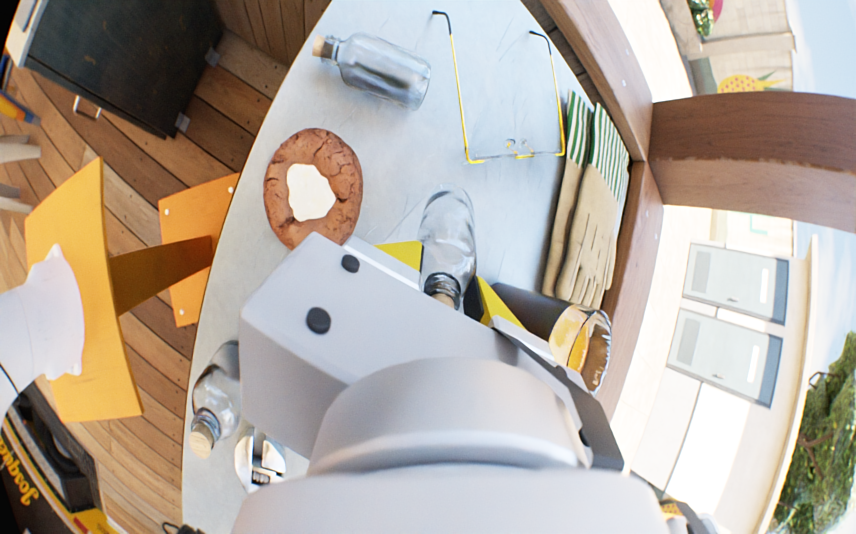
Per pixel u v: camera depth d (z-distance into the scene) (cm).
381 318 7.2
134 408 21.6
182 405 82.6
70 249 13.0
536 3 33.1
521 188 30.6
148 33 33.4
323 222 20.6
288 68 93.8
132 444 64.1
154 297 74.3
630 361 46.7
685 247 340.9
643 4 234.1
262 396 5.5
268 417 5.8
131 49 29.1
